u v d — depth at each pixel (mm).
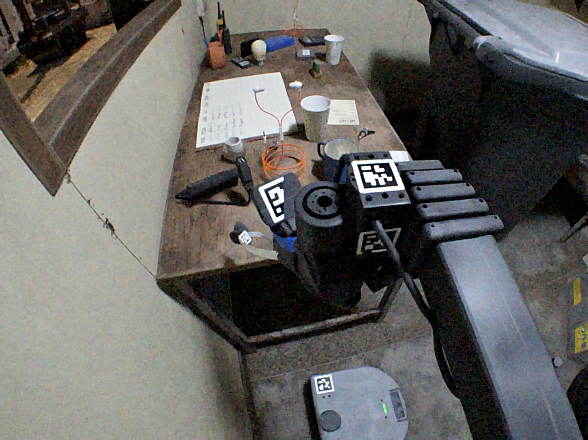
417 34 1698
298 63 1073
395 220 212
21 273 168
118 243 375
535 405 118
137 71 474
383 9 1501
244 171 528
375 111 903
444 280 166
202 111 779
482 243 178
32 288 180
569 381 1137
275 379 1022
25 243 180
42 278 197
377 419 857
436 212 182
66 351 207
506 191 1172
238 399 811
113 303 328
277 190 290
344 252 228
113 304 328
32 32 2076
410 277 189
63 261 238
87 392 218
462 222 177
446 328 168
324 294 238
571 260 1613
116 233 373
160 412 359
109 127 372
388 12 1524
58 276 224
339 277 242
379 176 192
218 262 511
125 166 426
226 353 845
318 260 229
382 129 844
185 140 708
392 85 1978
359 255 220
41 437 130
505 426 113
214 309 670
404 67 1883
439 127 1206
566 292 1460
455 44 940
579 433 109
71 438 165
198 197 596
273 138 753
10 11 2198
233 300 1112
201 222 558
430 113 1317
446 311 166
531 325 146
